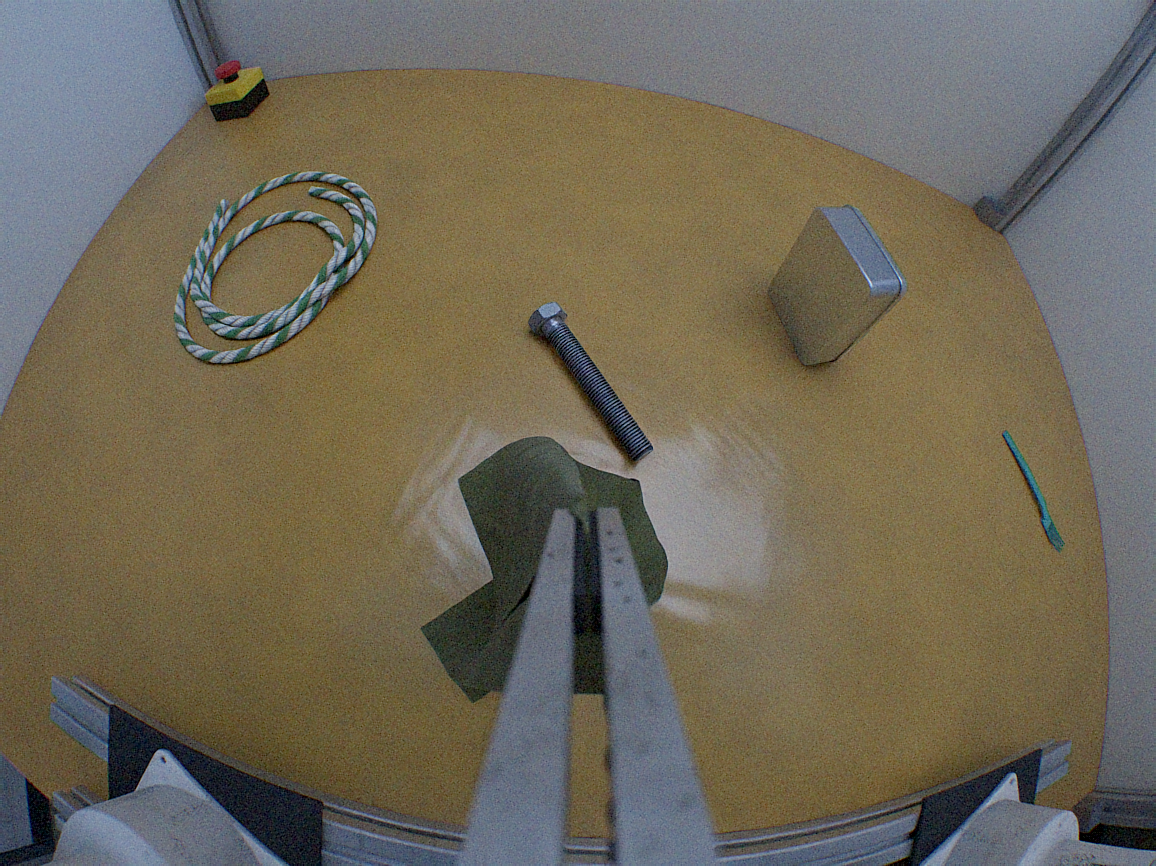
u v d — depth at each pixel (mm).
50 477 265
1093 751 234
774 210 470
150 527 270
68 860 60
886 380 392
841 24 393
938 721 266
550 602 68
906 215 519
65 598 229
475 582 290
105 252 370
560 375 356
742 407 361
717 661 283
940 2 307
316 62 511
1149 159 231
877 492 344
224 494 290
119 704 202
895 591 311
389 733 244
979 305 468
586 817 234
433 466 318
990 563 326
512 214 421
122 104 343
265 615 262
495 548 291
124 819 104
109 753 160
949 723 265
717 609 297
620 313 385
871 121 512
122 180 399
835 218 299
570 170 457
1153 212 251
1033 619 305
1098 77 255
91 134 313
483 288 382
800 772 251
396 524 299
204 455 299
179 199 408
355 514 299
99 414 297
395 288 375
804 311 362
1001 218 541
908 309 438
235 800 172
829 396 376
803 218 472
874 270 281
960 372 413
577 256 406
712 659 283
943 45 359
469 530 303
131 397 308
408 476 313
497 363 355
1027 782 197
